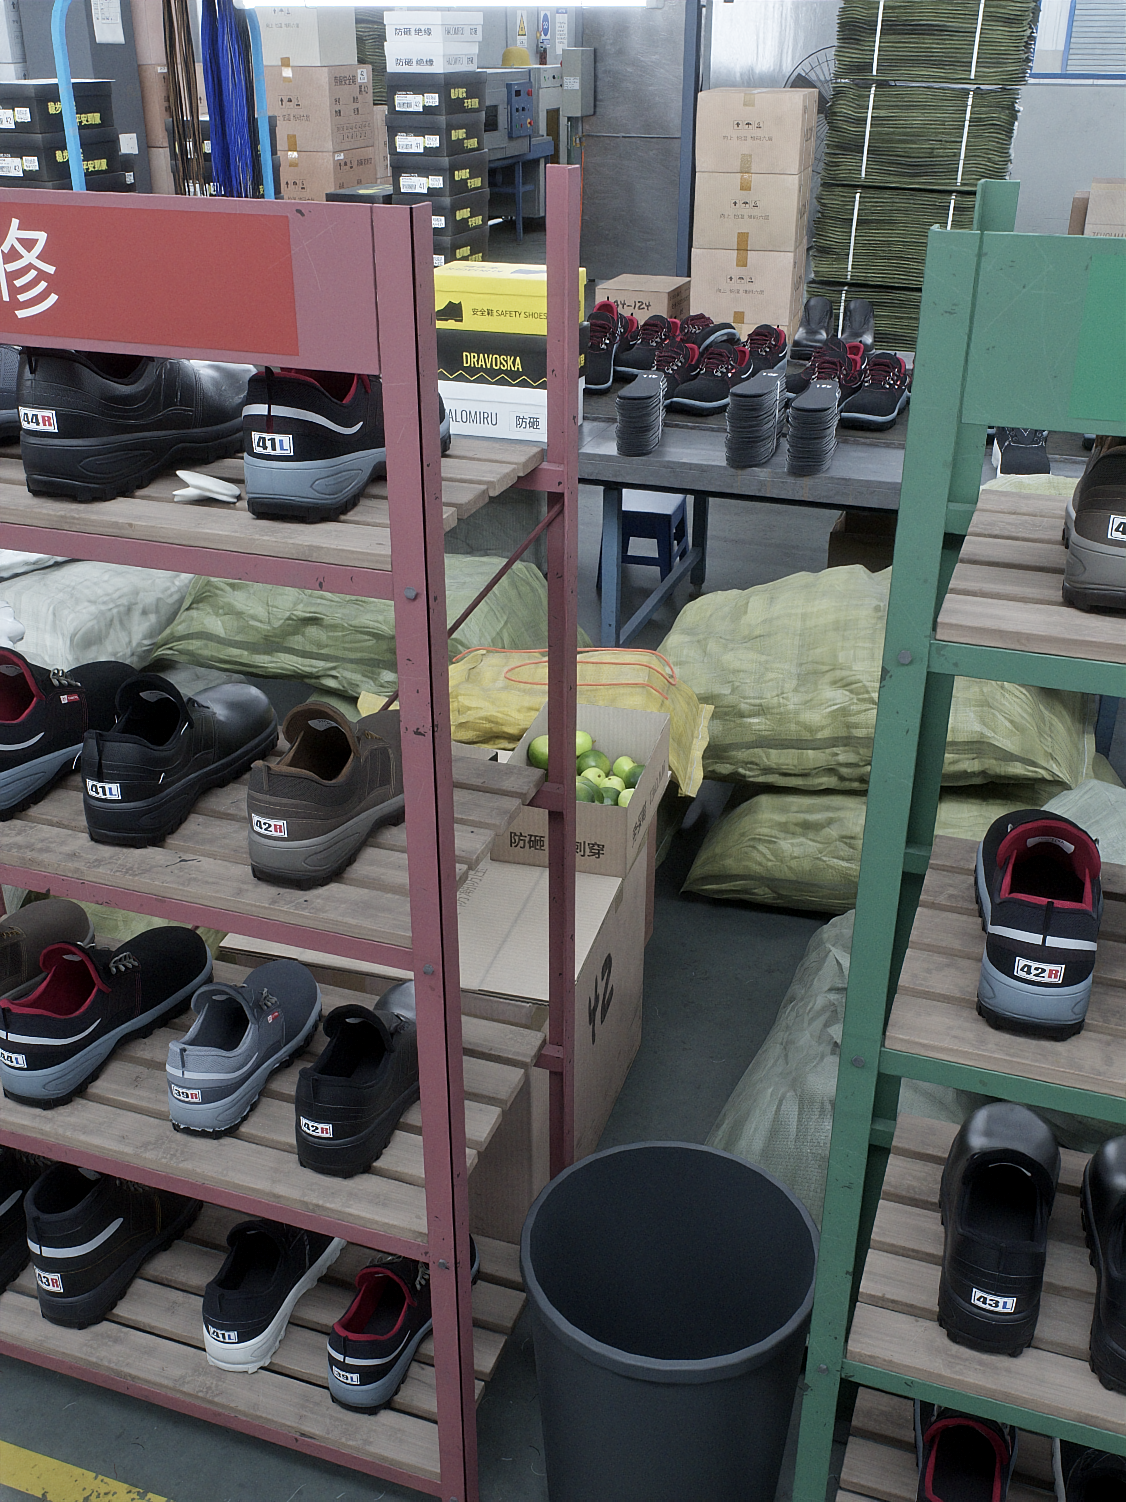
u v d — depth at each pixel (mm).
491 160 11079
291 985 1738
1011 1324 1310
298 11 6582
